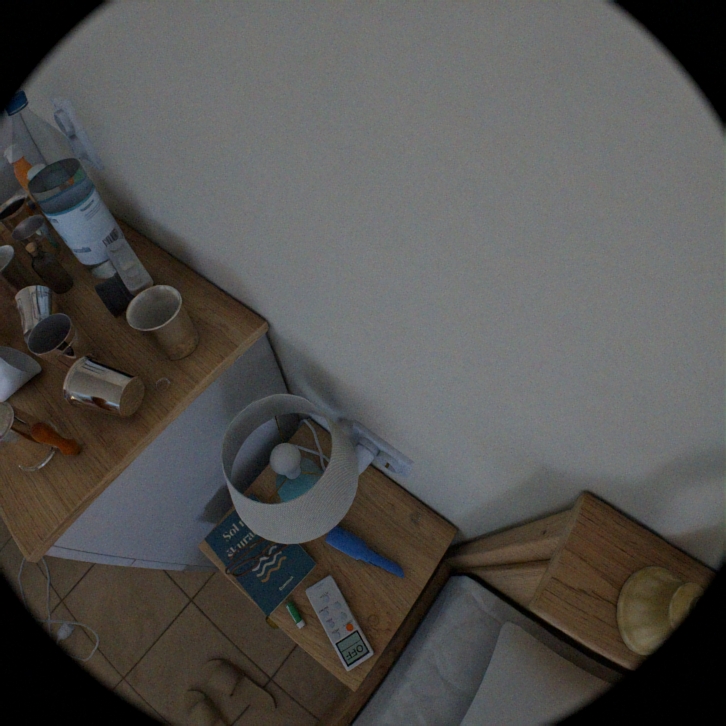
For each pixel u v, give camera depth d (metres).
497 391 0.325
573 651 0.588
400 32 0.166
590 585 0.289
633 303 0.189
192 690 0.892
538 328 0.246
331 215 0.300
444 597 0.725
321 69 0.208
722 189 0.125
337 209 0.290
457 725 0.529
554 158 0.165
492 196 0.201
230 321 0.566
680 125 0.122
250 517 0.486
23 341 0.548
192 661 0.955
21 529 0.394
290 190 0.310
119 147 0.473
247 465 0.806
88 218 0.524
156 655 0.955
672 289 0.169
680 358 0.190
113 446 0.458
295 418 0.899
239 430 0.544
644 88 0.122
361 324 0.396
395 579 0.673
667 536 0.306
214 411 0.591
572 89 0.140
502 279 0.237
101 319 0.570
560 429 0.305
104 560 0.532
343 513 0.547
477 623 0.623
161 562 0.699
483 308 0.266
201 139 0.338
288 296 0.463
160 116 0.353
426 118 0.192
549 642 0.600
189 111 0.317
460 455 0.473
